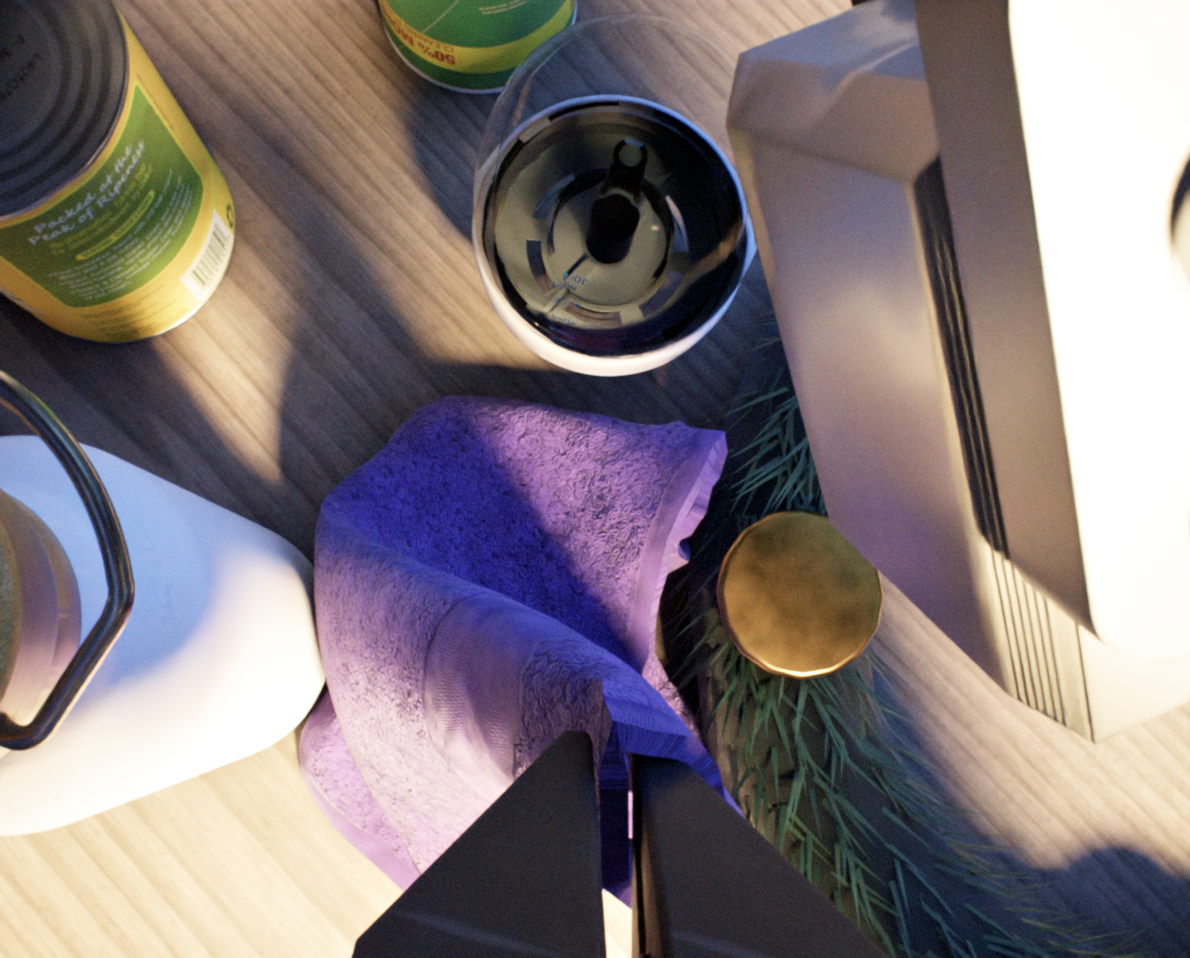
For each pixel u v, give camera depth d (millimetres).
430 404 337
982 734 354
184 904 334
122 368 356
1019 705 355
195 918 334
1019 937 302
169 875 335
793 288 55
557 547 325
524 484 330
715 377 365
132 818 337
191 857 336
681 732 156
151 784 218
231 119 369
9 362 354
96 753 193
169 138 295
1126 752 355
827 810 298
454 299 364
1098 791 353
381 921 117
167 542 203
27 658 155
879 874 296
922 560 54
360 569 267
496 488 330
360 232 366
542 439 332
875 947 121
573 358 302
